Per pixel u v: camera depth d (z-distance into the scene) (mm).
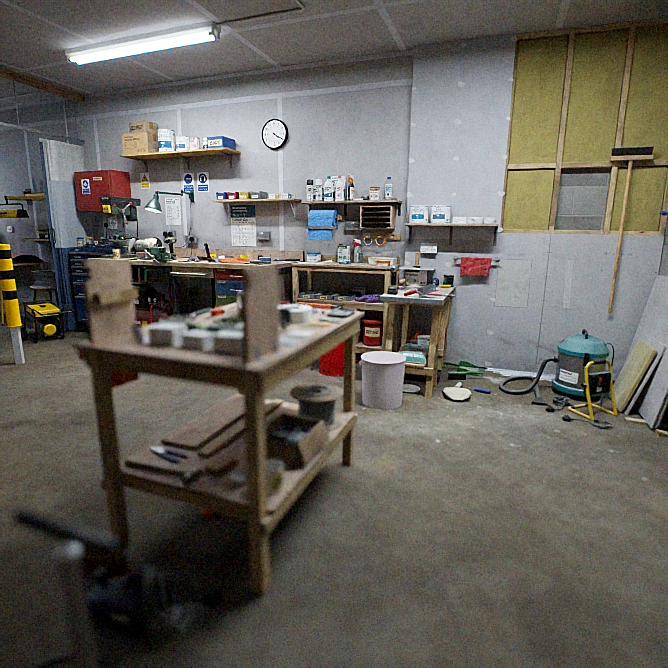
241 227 4591
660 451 2434
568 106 3341
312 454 1710
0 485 2024
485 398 3219
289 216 4382
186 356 1331
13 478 2084
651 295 3264
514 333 3791
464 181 3680
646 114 3174
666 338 2808
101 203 4413
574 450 2442
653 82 3118
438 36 3417
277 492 1491
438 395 3269
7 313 3757
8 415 2800
